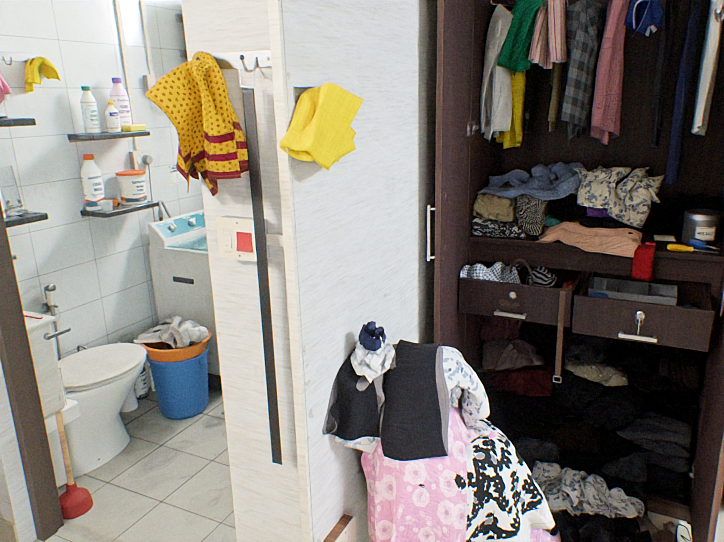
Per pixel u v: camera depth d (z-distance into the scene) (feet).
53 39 8.644
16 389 6.715
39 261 8.793
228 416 4.992
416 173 6.102
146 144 10.330
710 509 5.721
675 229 7.678
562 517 7.014
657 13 6.595
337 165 4.619
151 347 9.955
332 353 4.875
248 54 3.968
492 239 7.486
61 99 8.841
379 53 5.062
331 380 4.910
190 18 4.108
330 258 4.676
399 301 6.058
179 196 11.153
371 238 5.307
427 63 6.049
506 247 7.518
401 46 5.444
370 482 5.272
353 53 4.660
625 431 7.399
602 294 6.851
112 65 9.562
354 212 4.959
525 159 8.427
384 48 5.137
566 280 7.761
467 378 4.976
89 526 7.479
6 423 6.798
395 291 5.936
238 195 4.330
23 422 6.836
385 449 4.907
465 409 5.162
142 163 10.144
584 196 7.361
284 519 5.017
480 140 7.603
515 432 8.260
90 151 9.360
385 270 5.659
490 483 4.958
